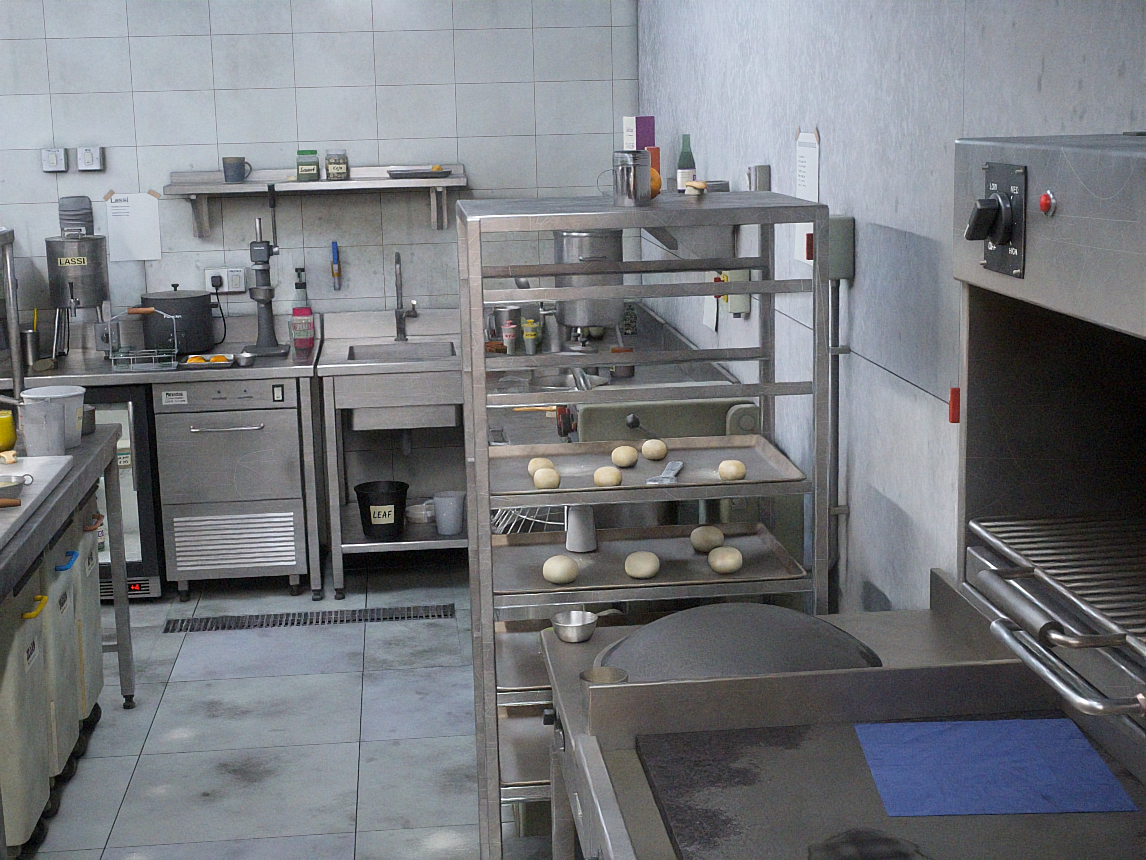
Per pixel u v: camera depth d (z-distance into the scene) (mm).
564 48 6499
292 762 4613
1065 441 1613
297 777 4510
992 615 1544
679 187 5205
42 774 4039
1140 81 2174
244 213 6489
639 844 2106
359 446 6703
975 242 1516
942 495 3055
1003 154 1437
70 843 4137
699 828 2100
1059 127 2445
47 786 4094
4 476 3929
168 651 5577
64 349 6476
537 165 6571
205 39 6356
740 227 4737
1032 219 1378
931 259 3058
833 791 2201
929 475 3125
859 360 3568
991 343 1587
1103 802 2144
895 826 2092
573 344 5525
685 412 3737
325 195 6509
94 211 6430
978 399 1596
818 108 3817
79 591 4573
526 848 3576
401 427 6068
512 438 4321
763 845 2049
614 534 3487
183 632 5775
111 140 6388
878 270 3398
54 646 4204
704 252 4808
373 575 6410
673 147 5802
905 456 3270
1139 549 1474
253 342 6536
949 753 2314
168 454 5964
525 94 6516
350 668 5366
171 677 5322
